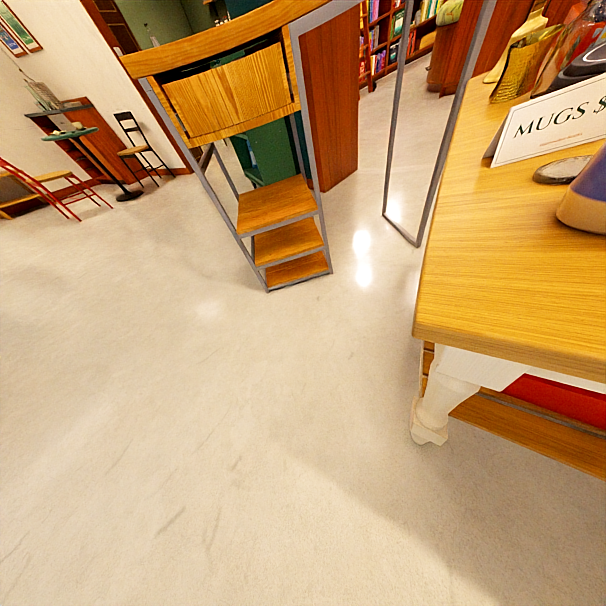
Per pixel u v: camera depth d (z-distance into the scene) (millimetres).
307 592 619
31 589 786
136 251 2296
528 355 181
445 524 630
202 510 762
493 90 502
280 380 959
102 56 3318
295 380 942
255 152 2034
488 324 187
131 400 1100
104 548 786
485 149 381
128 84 3416
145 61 693
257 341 1137
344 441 767
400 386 835
